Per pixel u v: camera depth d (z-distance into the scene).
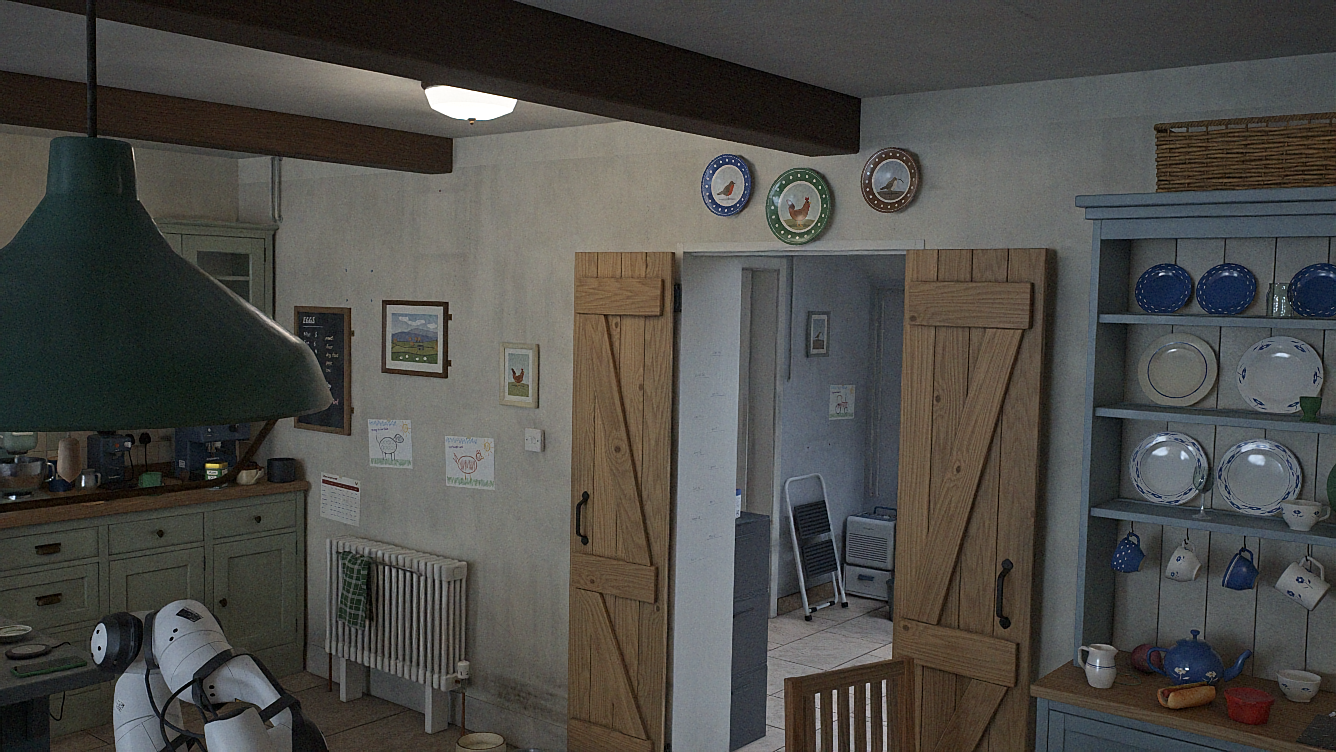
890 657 6.160
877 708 3.189
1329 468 2.956
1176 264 3.163
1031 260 3.342
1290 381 2.984
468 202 4.903
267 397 0.909
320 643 5.670
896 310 7.442
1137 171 3.235
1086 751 2.922
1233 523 2.921
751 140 3.503
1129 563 3.047
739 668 4.840
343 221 5.429
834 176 3.823
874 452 7.578
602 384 4.348
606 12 2.687
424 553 5.055
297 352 0.972
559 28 2.707
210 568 5.310
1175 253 3.164
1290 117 2.755
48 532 4.755
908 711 3.236
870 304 7.555
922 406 3.587
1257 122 2.801
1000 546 3.435
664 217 4.265
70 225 0.924
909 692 3.238
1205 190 2.883
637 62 2.921
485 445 4.893
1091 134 3.309
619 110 2.991
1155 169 3.206
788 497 6.873
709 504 4.426
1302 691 2.874
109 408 0.822
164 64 3.436
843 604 7.121
